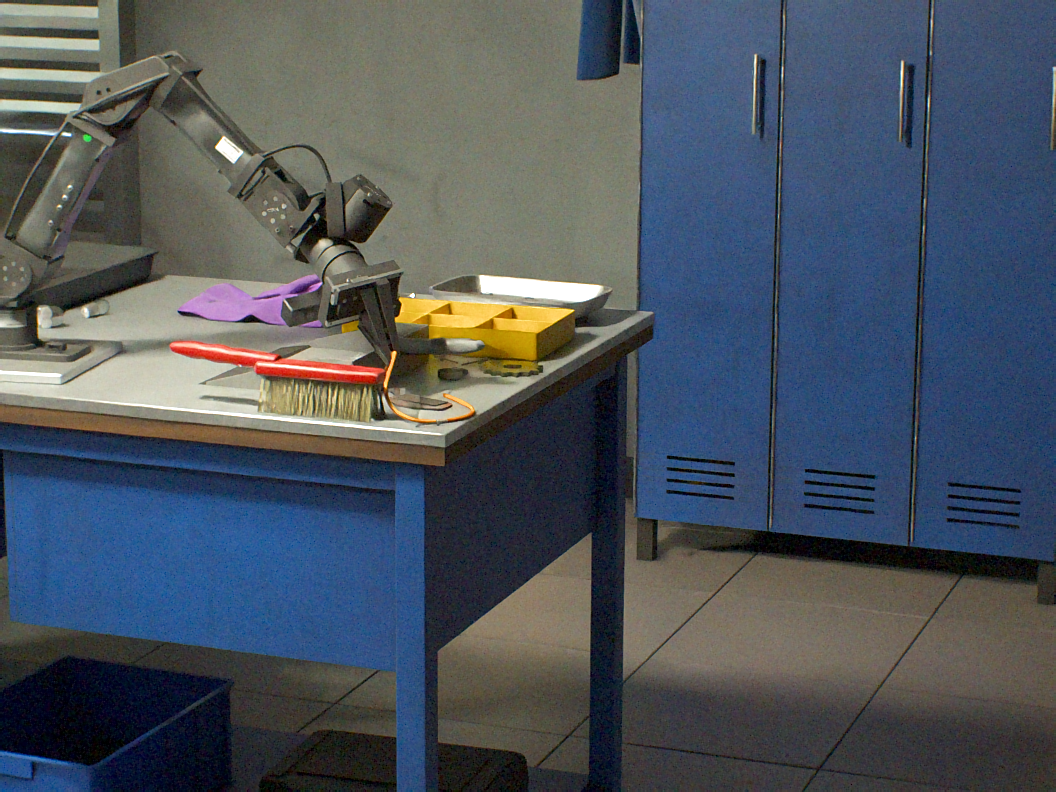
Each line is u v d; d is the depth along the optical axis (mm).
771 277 5415
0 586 5468
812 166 5336
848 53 5262
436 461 3101
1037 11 5113
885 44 5231
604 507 3833
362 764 3766
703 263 5461
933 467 5376
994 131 5191
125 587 3324
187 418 3206
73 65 6402
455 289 3845
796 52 5299
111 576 3328
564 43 6003
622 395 3805
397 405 3223
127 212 6419
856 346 5381
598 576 3859
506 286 3858
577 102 6021
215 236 6422
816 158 5329
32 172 3347
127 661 5002
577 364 3513
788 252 5391
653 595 5432
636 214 6026
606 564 3851
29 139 6478
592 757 3924
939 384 5336
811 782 4410
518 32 6036
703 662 5015
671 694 4836
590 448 3783
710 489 5559
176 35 6347
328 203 3282
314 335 3640
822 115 5307
